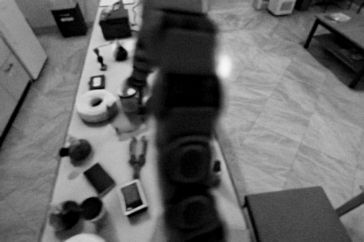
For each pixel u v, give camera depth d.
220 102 0.188
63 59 2.978
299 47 2.972
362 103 2.212
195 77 0.183
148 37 0.196
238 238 0.594
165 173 0.188
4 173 1.814
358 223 1.459
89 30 3.544
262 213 1.064
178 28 0.184
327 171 1.721
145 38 0.325
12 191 1.704
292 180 1.682
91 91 0.974
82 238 0.565
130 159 0.765
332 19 2.534
